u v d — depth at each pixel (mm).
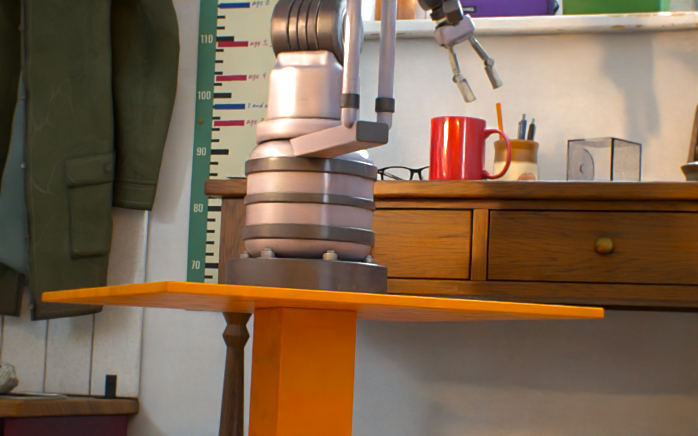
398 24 2844
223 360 2931
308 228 2049
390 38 1928
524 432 2746
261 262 2042
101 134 2935
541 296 2331
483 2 2869
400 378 2823
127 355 2976
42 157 2955
